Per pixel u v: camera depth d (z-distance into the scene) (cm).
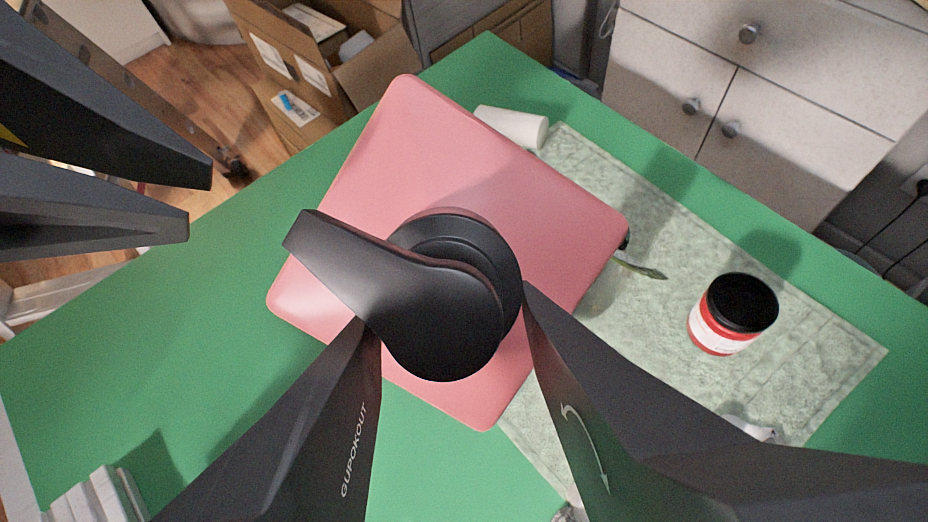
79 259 158.2
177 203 166.0
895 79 66.4
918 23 63.0
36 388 60.0
